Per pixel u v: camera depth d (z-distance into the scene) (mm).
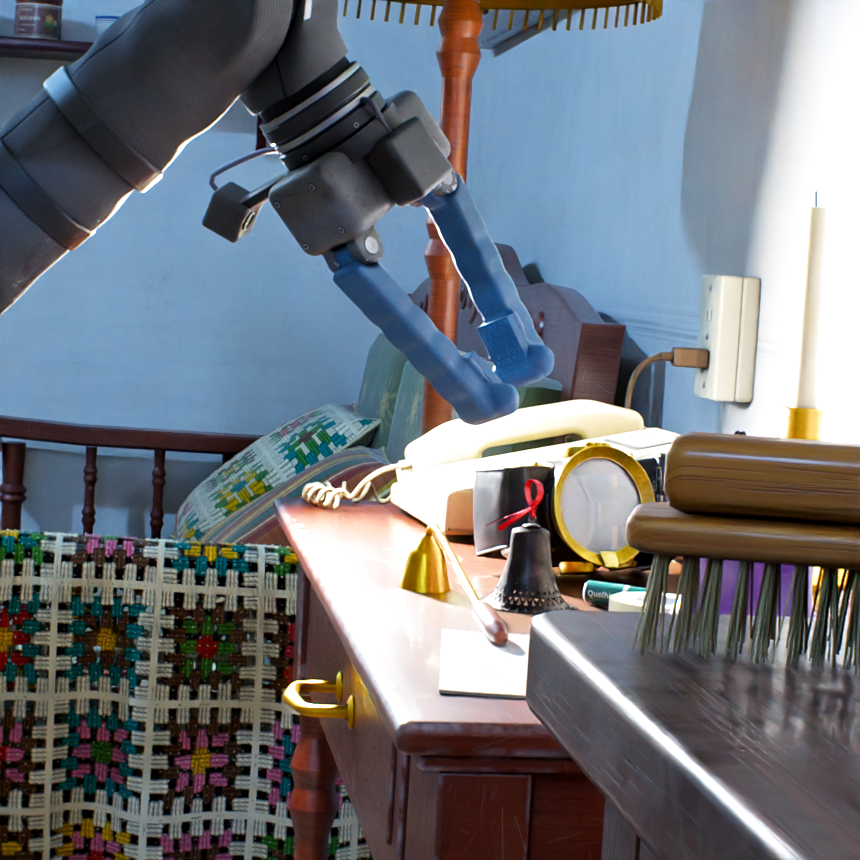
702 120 2034
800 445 472
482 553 1343
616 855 507
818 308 1379
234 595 2066
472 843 923
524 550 1213
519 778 924
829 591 475
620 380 2329
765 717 411
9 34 3543
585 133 2573
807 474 468
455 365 1084
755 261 1838
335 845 2095
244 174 3626
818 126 1681
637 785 405
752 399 1829
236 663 2080
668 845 380
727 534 465
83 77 1033
